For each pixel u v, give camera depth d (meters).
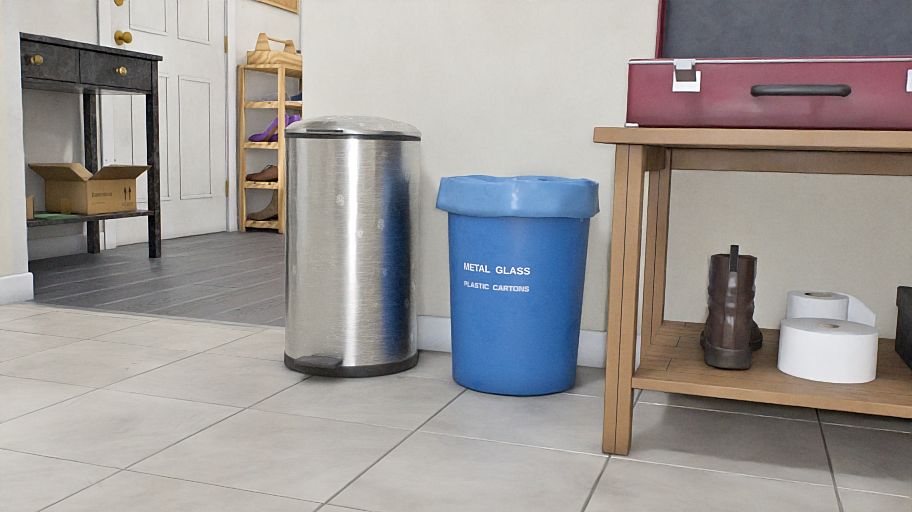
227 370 1.862
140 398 1.644
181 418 1.530
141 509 1.146
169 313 2.473
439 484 1.255
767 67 1.278
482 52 1.980
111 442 1.399
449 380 1.825
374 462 1.340
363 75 2.082
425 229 2.072
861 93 1.241
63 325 2.280
